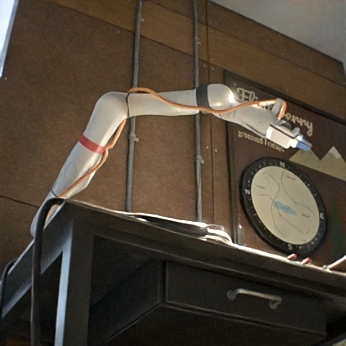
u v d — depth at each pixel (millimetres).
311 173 2993
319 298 1620
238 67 3123
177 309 1414
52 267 1431
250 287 1525
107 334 1594
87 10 2794
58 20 2677
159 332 1536
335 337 1815
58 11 2703
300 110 3190
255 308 1501
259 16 3377
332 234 2861
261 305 1514
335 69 3568
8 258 2045
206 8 3236
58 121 2418
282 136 1797
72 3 2770
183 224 1421
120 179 2431
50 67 2528
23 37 2534
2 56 2522
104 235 1364
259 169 2800
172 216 2469
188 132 2732
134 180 2462
